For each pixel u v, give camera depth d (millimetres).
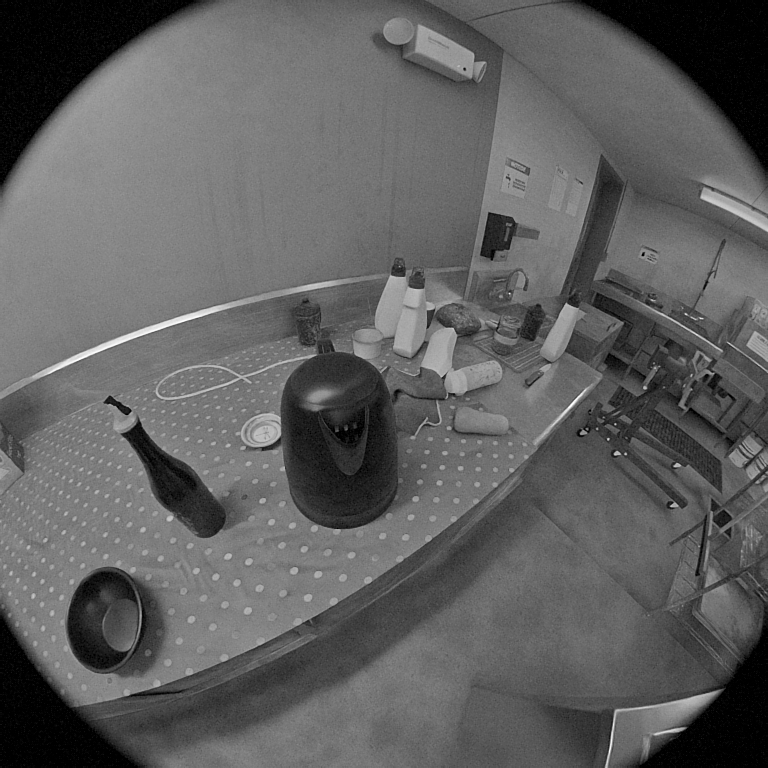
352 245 859
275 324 839
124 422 225
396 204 848
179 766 330
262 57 346
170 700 462
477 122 768
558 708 294
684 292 2060
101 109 219
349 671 796
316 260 819
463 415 568
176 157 412
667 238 1988
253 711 612
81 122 206
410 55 471
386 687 755
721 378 1666
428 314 934
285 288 810
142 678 185
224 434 547
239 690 665
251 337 812
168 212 482
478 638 909
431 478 506
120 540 329
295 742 546
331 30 357
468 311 956
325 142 592
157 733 409
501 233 1111
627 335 2657
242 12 225
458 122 737
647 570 1051
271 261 734
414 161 771
